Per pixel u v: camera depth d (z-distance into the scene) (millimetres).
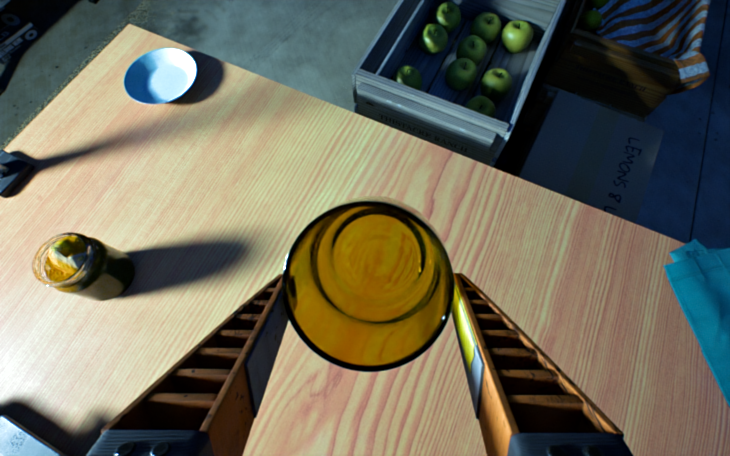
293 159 594
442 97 889
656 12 1160
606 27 1183
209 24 1760
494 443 119
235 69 665
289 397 465
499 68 853
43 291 517
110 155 599
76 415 459
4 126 1548
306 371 476
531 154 889
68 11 1799
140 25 1760
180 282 520
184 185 578
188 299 511
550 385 124
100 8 1805
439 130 688
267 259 532
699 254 525
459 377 472
